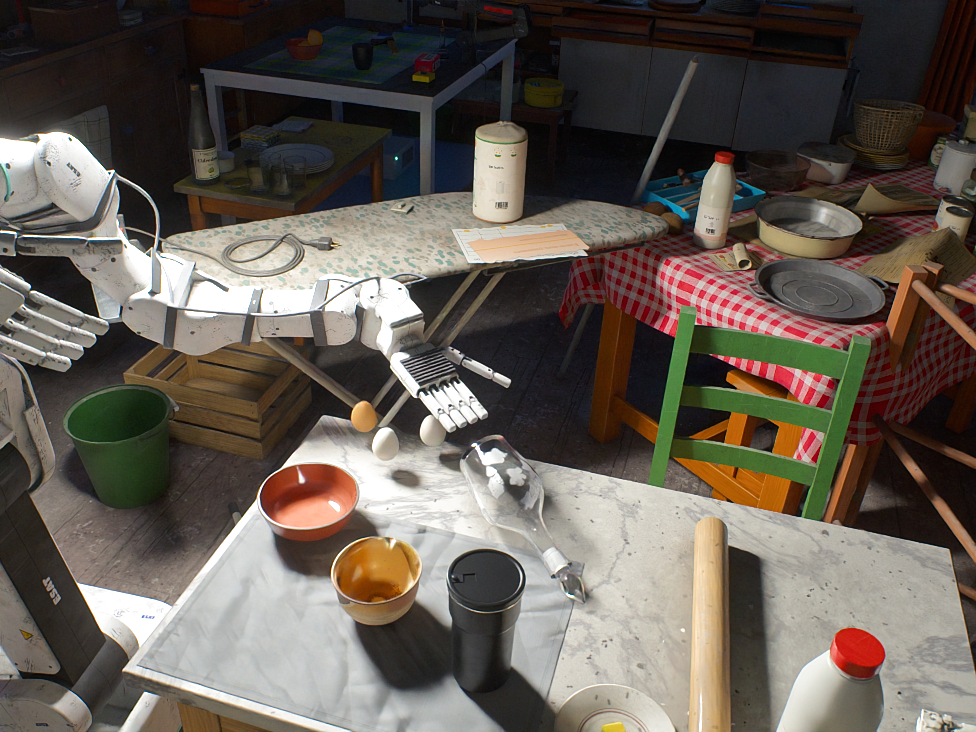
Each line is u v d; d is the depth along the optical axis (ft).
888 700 3.562
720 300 7.001
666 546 4.278
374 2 19.005
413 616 3.833
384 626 3.778
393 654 3.655
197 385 9.937
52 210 4.014
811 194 8.909
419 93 10.988
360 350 10.805
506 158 6.907
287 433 9.321
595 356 10.936
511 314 11.750
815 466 6.013
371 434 4.934
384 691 3.498
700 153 17.839
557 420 9.745
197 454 8.952
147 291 4.472
